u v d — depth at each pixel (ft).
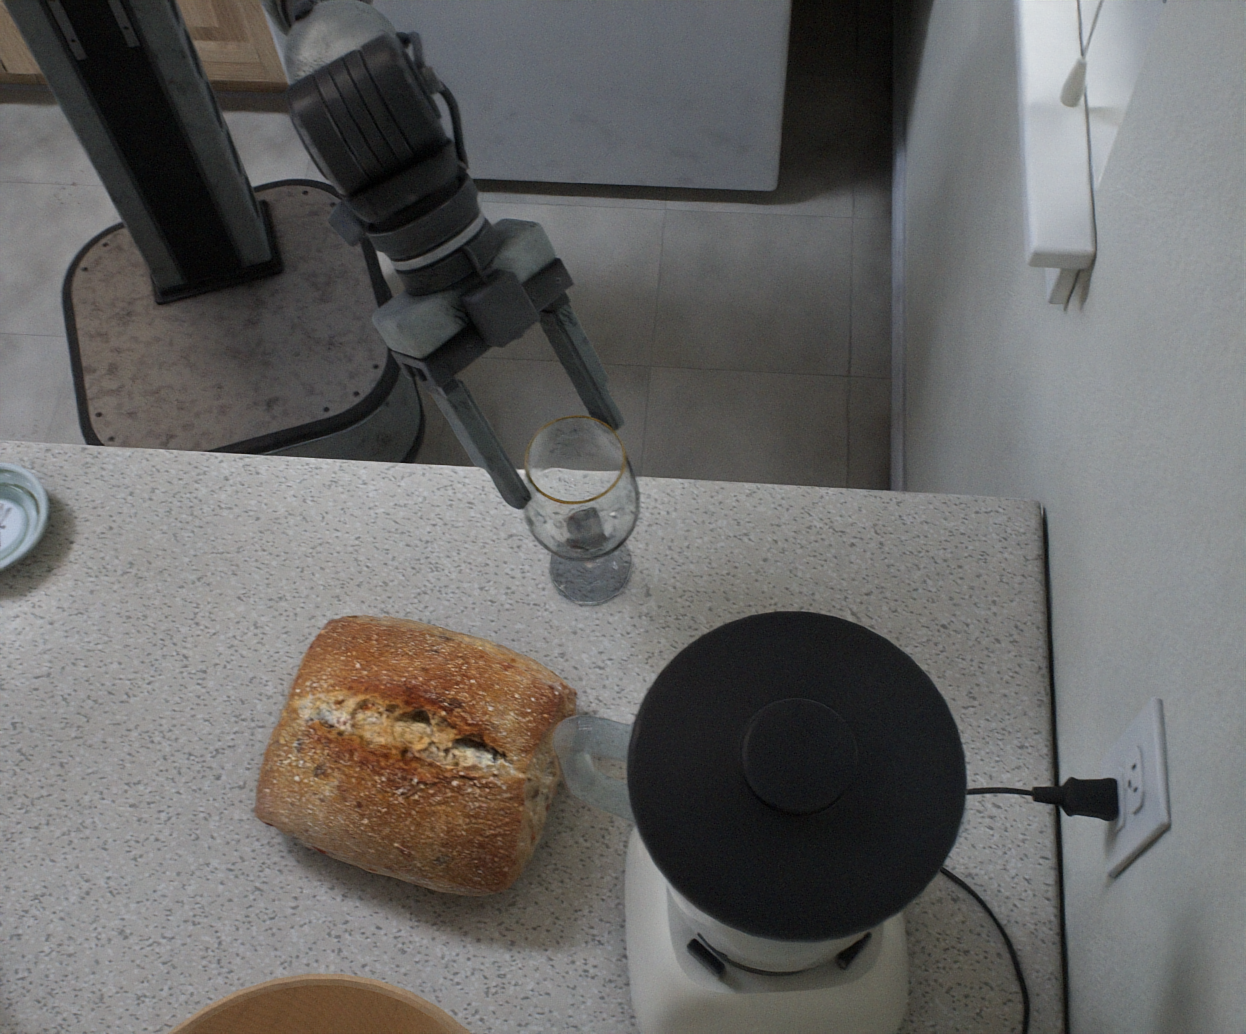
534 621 3.494
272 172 8.052
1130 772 2.630
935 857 2.001
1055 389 3.581
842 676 2.122
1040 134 3.372
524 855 3.086
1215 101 2.441
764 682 2.122
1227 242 2.338
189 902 3.222
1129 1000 2.633
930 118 6.575
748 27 6.660
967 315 5.108
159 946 3.180
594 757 3.335
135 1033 3.099
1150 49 2.874
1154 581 2.637
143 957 3.171
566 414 7.264
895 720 2.089
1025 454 3.913
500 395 7.330
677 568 3.542
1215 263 2.393
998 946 3.107
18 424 7.372
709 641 2.159
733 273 7.612
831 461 7.081
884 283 7.544
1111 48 3.483
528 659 3.239
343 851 3.079
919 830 2.017
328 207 6.835
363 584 3.557
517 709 3.112
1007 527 3.555
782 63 6.847
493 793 3.030
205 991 3.133
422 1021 2.843
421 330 2.800
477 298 2.776
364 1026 2.942
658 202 7.845
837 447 7.115
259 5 7.395
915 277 6.812
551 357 7.421
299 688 3.176
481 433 2.965
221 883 3.238
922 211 6.681
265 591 3.560
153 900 3.227
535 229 2.885
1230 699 2.199
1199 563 2.386
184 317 6.582
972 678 3.383
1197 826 2.316
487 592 3.534
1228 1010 2.126
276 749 3.133
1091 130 3.372
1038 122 3.389
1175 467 2.550
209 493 3.691
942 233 5.921
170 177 6.015
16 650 3.516
